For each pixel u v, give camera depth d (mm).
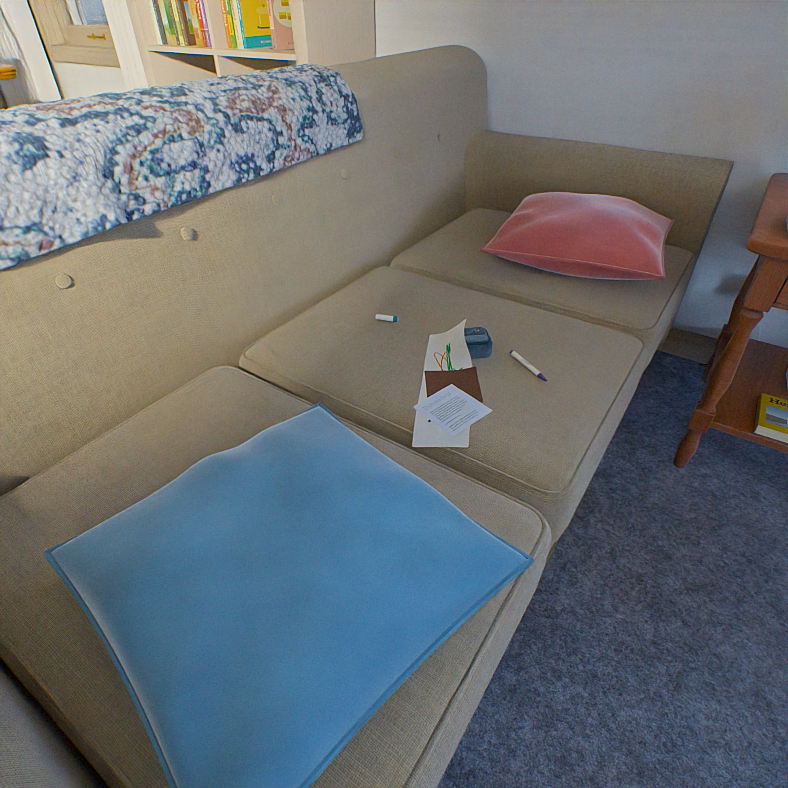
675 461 1239
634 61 1301
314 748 364
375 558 447
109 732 436
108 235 726
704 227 1215
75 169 666
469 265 1148
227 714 368
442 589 449
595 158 1295
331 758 374
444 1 1478
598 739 792
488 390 791
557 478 657
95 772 505
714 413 1121
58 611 515
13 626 509
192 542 452
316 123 978
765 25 1136
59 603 522
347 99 1037
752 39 1159
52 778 335
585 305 1010
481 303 1011
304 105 953
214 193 849
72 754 467
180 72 1905
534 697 840
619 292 1043
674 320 1576
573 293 1044
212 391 798
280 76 953
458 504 619
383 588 429
